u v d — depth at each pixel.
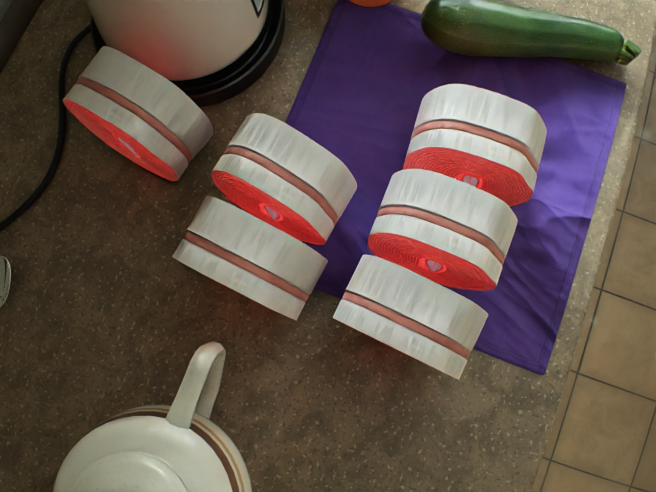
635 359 1.355
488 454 0.486
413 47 0.571
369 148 0.549
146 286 0.525
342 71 0.567
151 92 0.449
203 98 0.546
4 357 0.513
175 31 0.473
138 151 0.486
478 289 0.478
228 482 0.398
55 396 0.505
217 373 0.455
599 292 1.393
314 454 0.490
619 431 1.319
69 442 0.496
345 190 0.458
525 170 0.439
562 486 1.296
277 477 0.486
